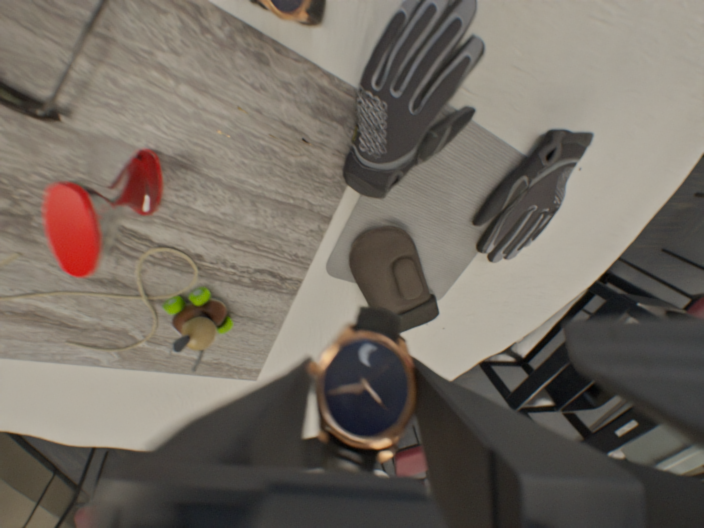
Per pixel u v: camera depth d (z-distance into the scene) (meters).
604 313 1.177
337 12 0.281
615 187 0.485
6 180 0.305
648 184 0.488
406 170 0.356
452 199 0.429
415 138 0.334
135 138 0.306
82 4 0.243
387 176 0.350
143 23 0.257
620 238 0.542
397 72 0.297
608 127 0.416
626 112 0.408
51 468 1.822
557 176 0.399
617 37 0.347
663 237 1.755
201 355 0.390
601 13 0.329
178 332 0.417
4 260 0.347
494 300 0.598
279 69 0.297
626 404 3.478
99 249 0.224
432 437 0.088
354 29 0.292
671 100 0.410
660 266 1.929
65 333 0.430
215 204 0.364
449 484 0.074
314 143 0.345
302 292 0.480
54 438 0.539
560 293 0.623
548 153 0.412
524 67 0.346
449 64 0.308
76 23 0.249
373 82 0.299
